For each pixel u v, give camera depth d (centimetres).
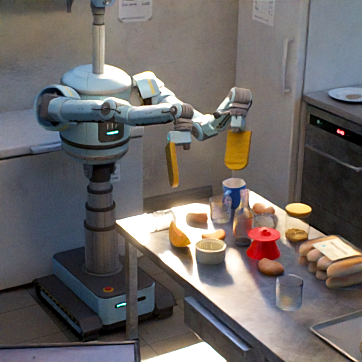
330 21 490.3
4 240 446.9
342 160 483.4
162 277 478.6
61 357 227.1
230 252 315.9
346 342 262.2
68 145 403.4
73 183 454.3
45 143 437.9
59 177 449.0
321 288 292.4
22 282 461.2
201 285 293.2
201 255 306.3
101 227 422.5
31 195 445.0
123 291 417.0
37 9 479.0
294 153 512.7
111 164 417.8
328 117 486.3
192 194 574.0
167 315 436.0
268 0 500.9
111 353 228.8
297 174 520.4
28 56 486.1
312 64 495.2
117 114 350.2
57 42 491.4
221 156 576.1
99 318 416.7
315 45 491.3
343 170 484.3
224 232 322.8
